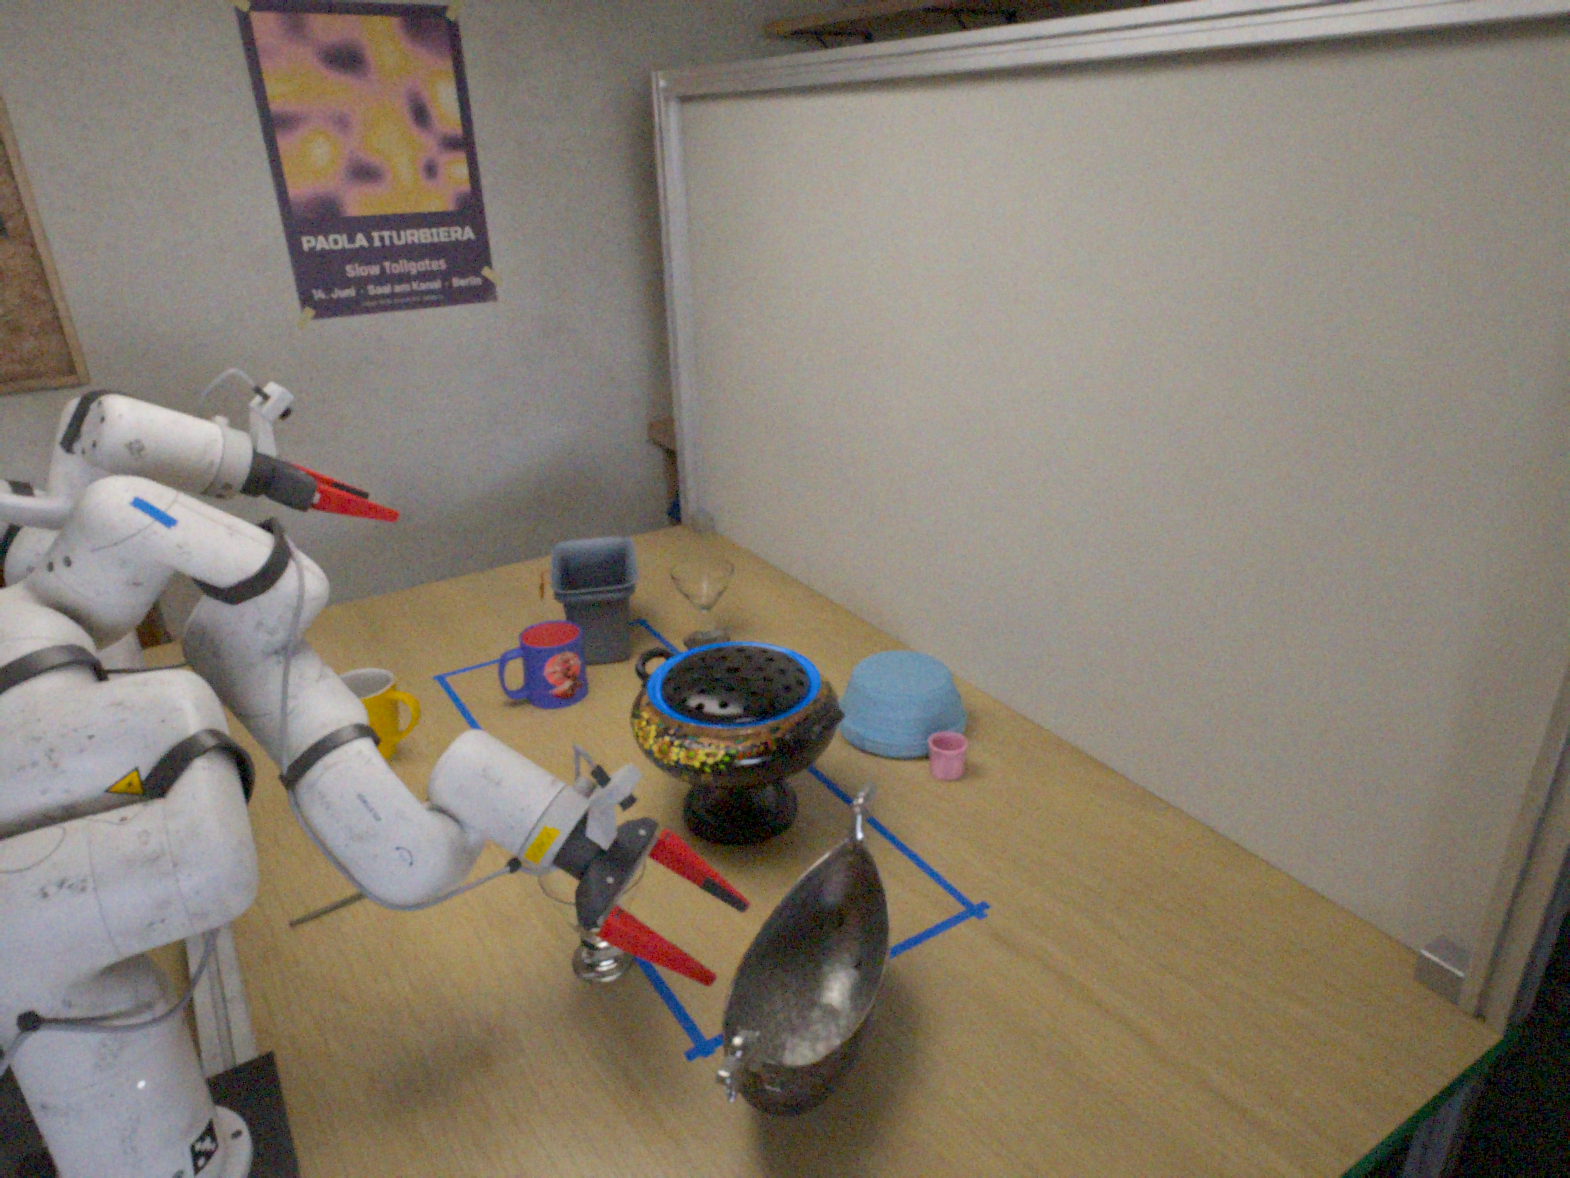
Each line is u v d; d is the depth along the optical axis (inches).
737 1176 32.32
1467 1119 39.28
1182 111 40.08
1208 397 42.07
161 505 32.54
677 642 65.93
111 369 80.55
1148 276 43.12
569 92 91.42
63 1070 26.19
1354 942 40.76
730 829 47.08
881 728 52.82
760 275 68.83
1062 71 44.38
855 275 60.03
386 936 42.38
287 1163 31.18
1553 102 30.22
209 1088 33.71
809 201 62.15
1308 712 41.65
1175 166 40.88
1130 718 49.95
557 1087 35.48
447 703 59.59
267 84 79.63
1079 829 47.55
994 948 40.86
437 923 42.98
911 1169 32.38
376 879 32.33
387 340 90.34
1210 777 46.67
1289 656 41.77
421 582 99.29
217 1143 30.40
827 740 45.15
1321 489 38.91
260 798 51.50
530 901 44.04
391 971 40.60
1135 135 42.08
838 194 59.58
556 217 94.43
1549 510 32.74
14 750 27.01
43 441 79.84
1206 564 44.08
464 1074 36.08
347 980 40.24
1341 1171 32.07
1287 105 36.64
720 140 69.06
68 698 28.20
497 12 86.33
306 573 35.13
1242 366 40.46
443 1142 33.69
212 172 79.72
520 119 90.03
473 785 34.85
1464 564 35.25
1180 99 40.04
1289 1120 33.69
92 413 39.12
